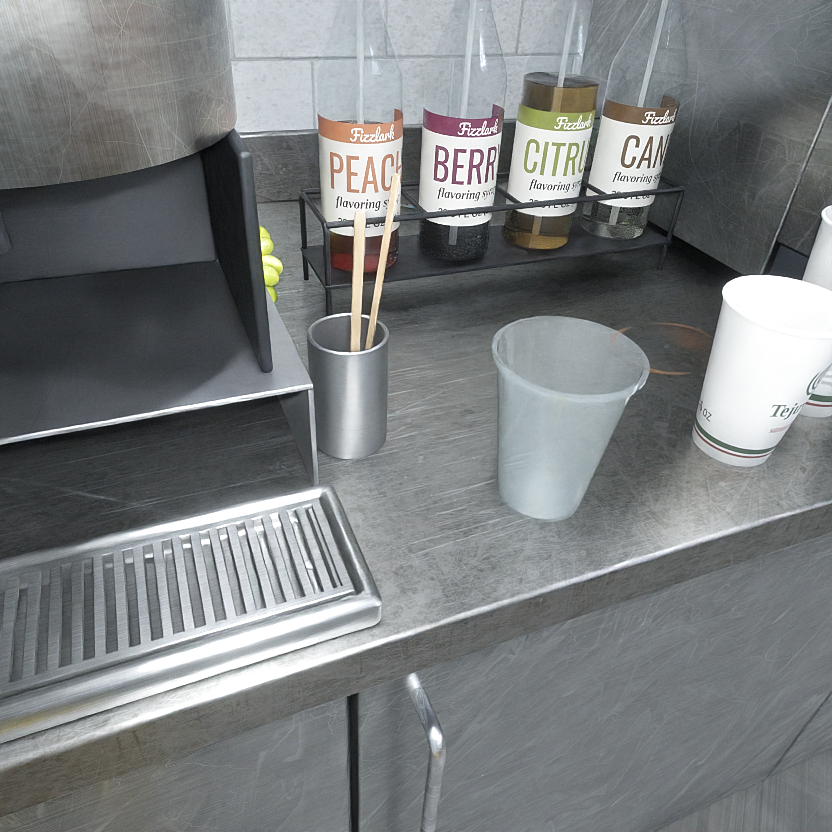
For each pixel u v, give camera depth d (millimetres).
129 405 402
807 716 932
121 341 458
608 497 489
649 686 651
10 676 337
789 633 712
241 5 819
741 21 707
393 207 443
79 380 420
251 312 423
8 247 254
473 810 665
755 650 703
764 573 597
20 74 272
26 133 283
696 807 995
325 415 486
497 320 694
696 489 501
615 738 699
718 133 759
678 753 811
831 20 621
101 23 282
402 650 394
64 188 491
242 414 546
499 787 656
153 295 513
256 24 836
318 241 833
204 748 425
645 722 705
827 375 554
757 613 646
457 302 722
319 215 628
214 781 452
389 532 451
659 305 739
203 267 556
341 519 428
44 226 501
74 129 293
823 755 1226
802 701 880
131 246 532
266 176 908
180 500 465
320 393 477
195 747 371
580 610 449
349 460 507
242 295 451
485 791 648
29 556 393
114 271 539
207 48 339
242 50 846
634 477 508
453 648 415
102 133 301
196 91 336
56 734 334
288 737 456
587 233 791
